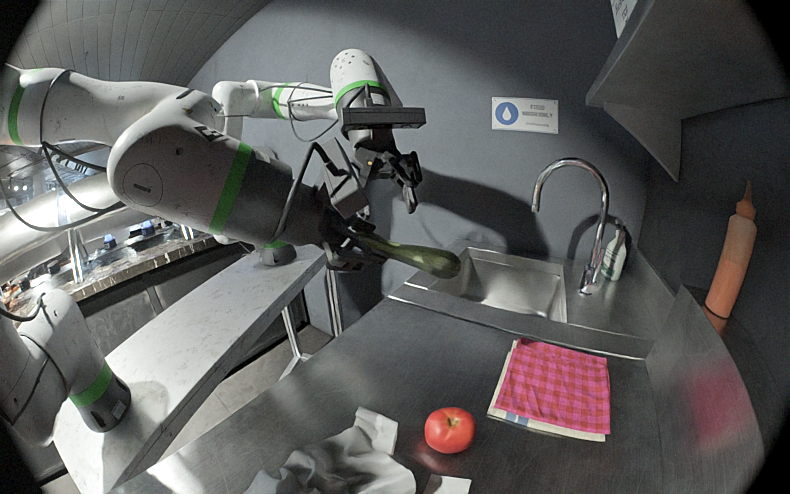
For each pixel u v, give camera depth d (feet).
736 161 0.465
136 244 3.377
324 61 3.653
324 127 4.082
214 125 0.794
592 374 1.070
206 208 0.628
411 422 0.999
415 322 1.737
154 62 4.434
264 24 4.131
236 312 1.984
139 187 0.473
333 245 0.986
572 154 2.335
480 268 3.104
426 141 3.241
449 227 3.453
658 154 1.297
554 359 1.249
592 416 0.823
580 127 2.183
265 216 0.755
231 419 0.906
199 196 0.598
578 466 0.629
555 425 0.851
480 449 0.833
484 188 3.034
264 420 0.945
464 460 0.793
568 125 2.253
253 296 2.255
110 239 2.660
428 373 1.292
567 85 2.092
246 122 5.367
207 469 0.617
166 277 3.074
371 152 1.261
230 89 1.758
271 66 4.366
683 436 0.383
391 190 3.766
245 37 4.605
